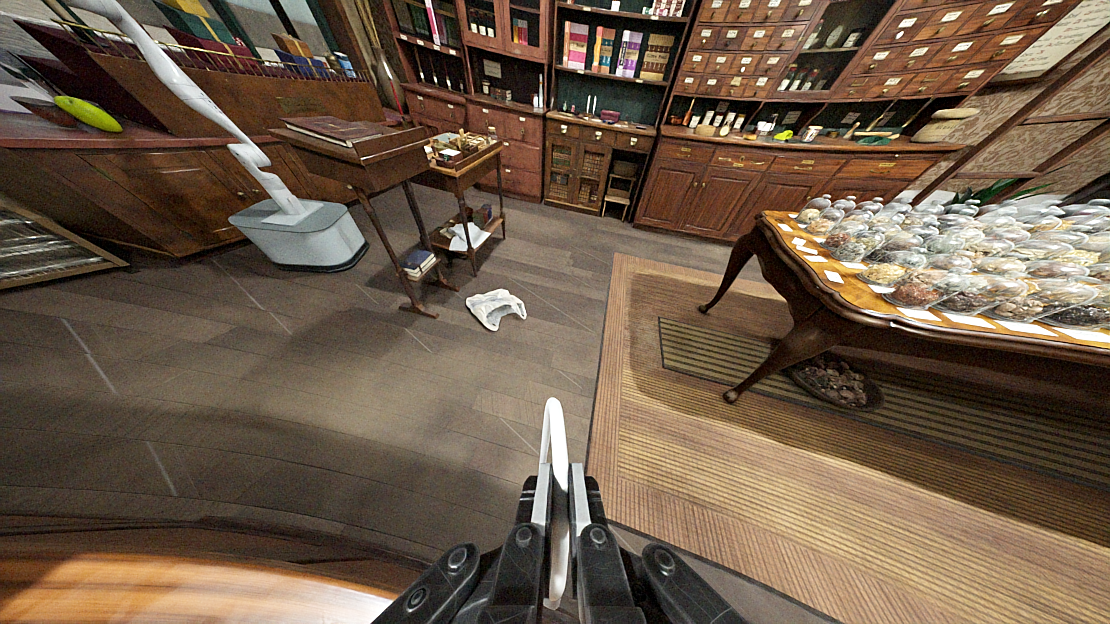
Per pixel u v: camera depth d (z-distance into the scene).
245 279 1.746
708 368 1.651
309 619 0.247
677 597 0.062
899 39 2.064
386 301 1.750
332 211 1.881
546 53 2.356
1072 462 1.534
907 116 2.422
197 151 1.717
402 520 0.993
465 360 1.496
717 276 2.440
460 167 1.495
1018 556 1.225
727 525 1.099
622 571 0.067
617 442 1.265
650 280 2.278
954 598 1.095
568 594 0.911
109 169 1.535
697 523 1.087
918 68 2.132
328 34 2.718
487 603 0.060
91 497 1.037
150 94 1.600
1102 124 2.022
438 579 0.065
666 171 2.506
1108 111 1.968
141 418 1.190
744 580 1.003
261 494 1.030
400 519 0.995
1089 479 1.487
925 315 0.925
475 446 1.185
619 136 2.516
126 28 1.372
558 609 0.825
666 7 2.187
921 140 2.190
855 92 2.216
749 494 1.188
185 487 1.046
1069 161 2.559
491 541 0.974
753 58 2.168
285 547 0.669
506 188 3.110
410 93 2.801
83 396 1.240
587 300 2.000
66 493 1.046
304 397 1.269
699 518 1.099
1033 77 2.295
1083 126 2.442
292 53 2.085
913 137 2.225
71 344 1.383
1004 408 1.709
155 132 1.656
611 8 2.293
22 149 1.409
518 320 1.767
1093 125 2.438
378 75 2.857
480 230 2.122
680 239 2.918
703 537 1.060
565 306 1.922
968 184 2.679
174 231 1.692
